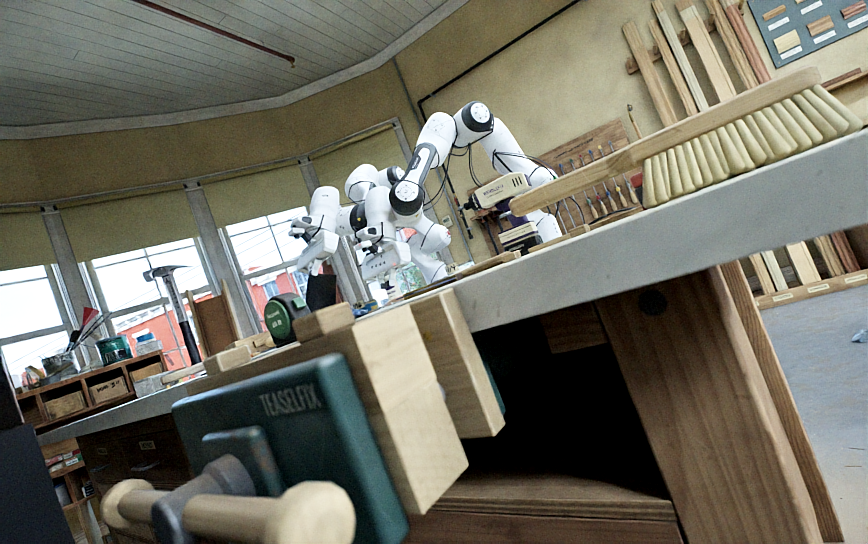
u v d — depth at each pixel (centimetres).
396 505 22.3
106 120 339.0
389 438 22.7
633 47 295.8
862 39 243.1
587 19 311.1
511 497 43.6
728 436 30.8
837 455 112.8
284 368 25.5
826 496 87.1
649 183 43.3
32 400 240.8
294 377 23.0
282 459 25.4
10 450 25.3
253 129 391.5
